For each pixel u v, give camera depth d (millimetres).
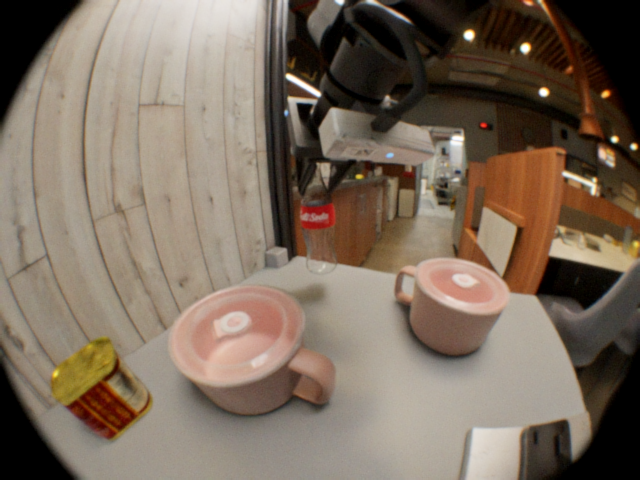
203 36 177
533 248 494
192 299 285
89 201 125
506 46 753
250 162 362
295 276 404
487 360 161
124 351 167
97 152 120
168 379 158
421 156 130
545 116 1729
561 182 320
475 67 1552
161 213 224
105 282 153
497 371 141
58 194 83
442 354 191
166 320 240
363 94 123
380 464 89
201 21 156
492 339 188
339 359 209
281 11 257
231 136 307
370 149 115
